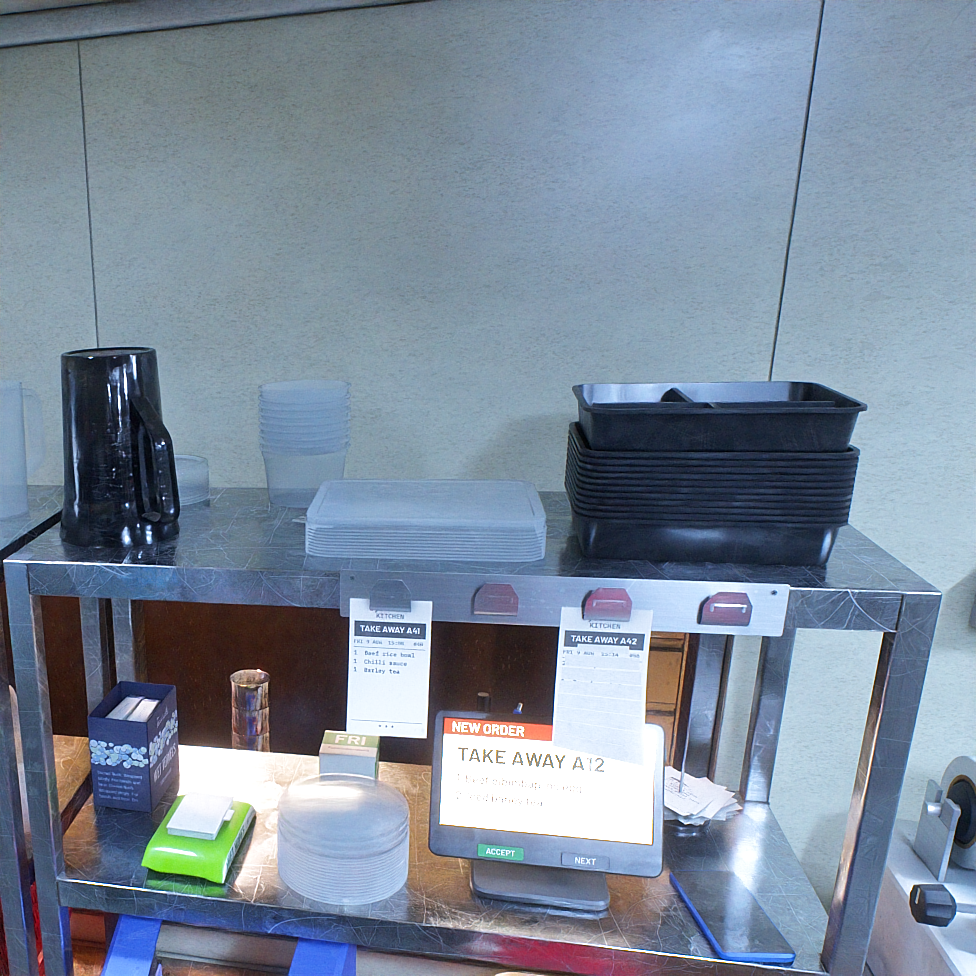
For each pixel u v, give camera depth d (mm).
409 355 1353
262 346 1401
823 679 1346
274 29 1272
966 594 1269
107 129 1363
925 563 1270
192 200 1364
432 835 1192
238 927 1206
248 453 1455
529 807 1169
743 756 1406
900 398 1220
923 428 1224
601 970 1098
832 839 1410
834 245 1189
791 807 1411
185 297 1407
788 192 1184
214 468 1475
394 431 1390
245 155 1328
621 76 1191
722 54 1159
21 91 1377
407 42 1238
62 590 1124
